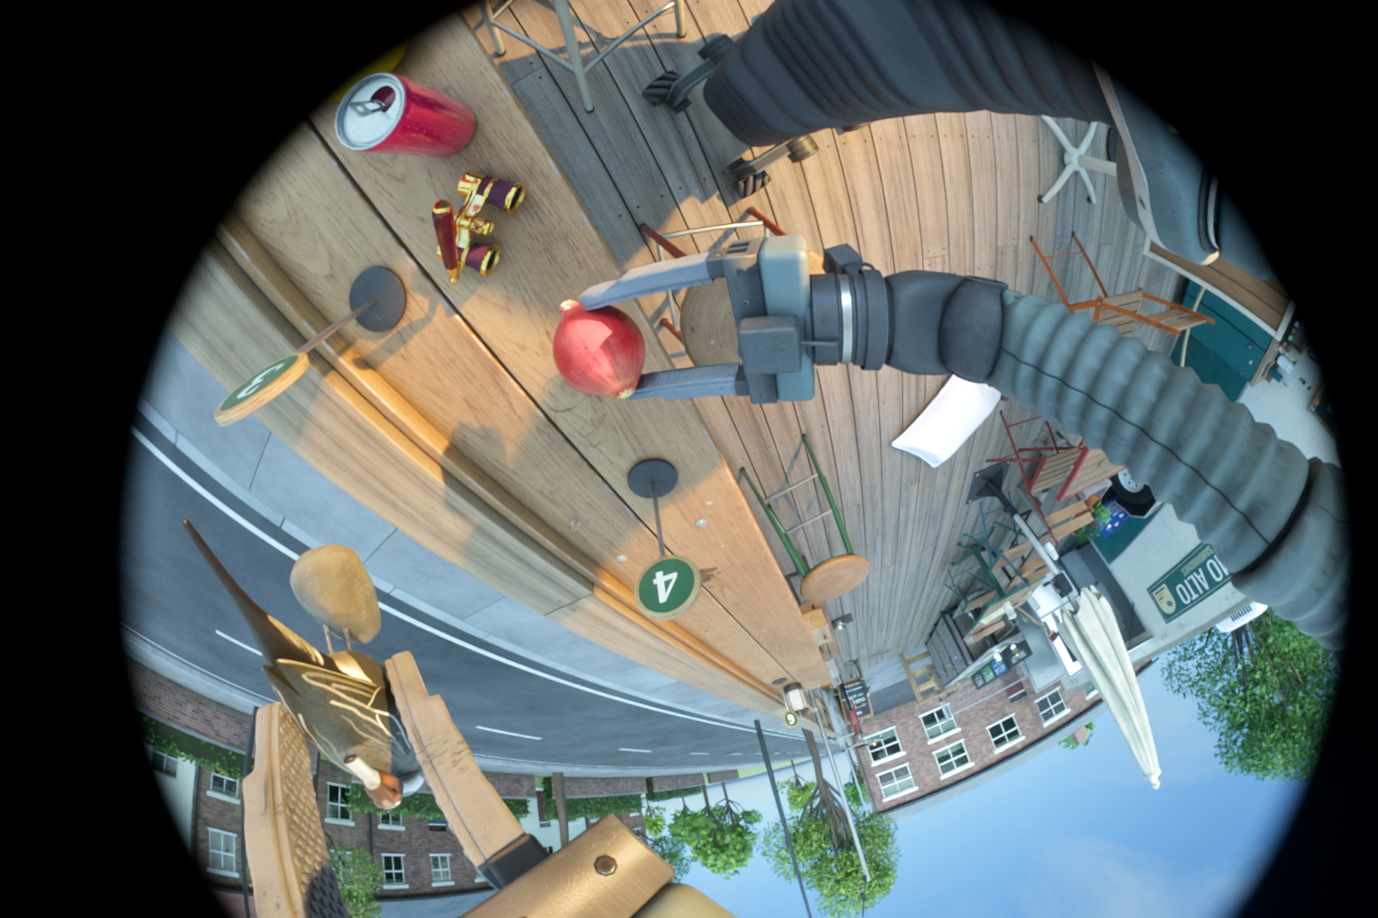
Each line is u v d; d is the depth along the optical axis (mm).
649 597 391
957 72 122
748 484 1946
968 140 593
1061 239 882
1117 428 105
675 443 464
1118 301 750
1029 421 1944
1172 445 81
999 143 571
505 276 238
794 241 158
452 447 358
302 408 196
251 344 112
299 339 154
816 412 1641
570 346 209
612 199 738
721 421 1576
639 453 462
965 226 910
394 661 92
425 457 328
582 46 284
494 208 182
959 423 1681
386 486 318
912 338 180
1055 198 713
